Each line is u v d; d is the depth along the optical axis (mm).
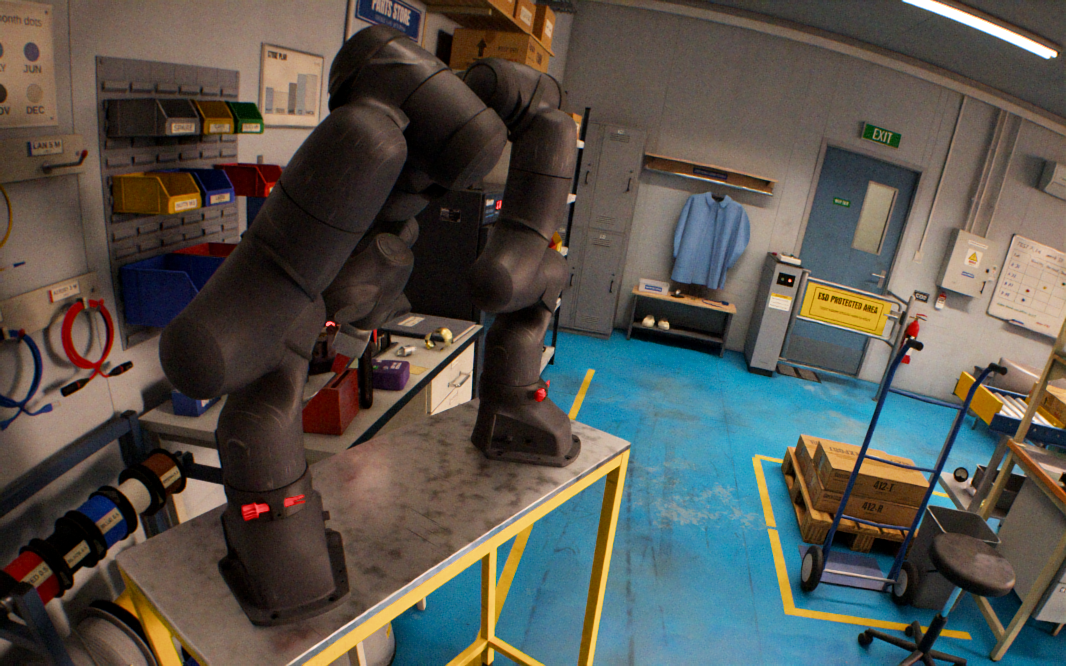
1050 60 2859
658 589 2390
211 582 704
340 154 472
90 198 808
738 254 4961
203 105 938
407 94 506
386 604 766
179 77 911
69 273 814
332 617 711
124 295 961
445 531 913
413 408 1647
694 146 4624
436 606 2059
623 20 4063
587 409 3759
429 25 1934
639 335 5429
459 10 1864
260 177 1141
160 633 773
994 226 4818
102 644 850
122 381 1029
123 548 1112
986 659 2369
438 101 519
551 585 2285
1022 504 2407
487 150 563
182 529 774
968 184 4641
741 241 4917
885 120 4411
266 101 1219
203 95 1000
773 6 3736
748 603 2420
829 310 4784
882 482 2807
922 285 5168
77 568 784
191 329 496
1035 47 2765
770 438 3923
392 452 1081
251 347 546
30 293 728
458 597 2122
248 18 1033
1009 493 2986
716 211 4834
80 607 986
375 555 830
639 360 4791
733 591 2470
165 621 654
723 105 4429
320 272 554
